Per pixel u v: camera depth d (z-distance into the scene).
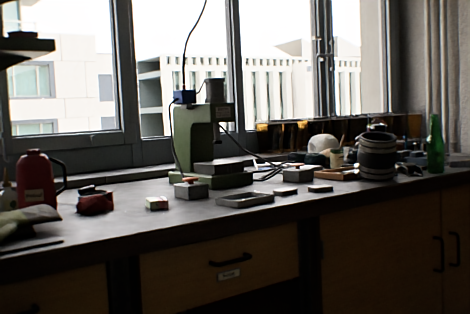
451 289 1.878
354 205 1.506
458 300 1.906
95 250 1.056
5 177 1.303
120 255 1.088
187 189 1.497
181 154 1.880
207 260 1.239
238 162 1.765
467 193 1.920
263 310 1.711
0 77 1.894
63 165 1.426
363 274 1.597
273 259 1.359
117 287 1.130
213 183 1.685
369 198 1.541
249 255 1.272
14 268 0.967
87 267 1.069
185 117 1.839
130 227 1.171
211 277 1.247
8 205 1.293
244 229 1.275
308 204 1.397
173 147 1.743
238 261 1.249
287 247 1.386
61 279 1.039
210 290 1.247
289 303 1.608
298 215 1.377
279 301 1.644
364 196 1.528
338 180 1.755
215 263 1.223
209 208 1.356
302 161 2.229
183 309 1.205
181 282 1.199
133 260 1.193
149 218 1.263
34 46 1.378
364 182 1.680
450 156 2.342
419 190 1.682
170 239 1.156
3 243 1.076
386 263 1.660
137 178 2.040
